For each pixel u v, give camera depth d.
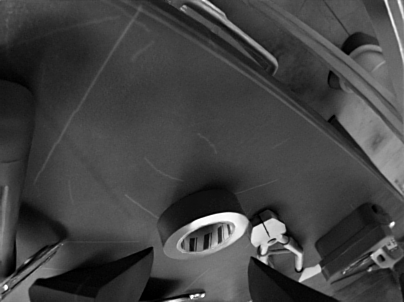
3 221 0.118
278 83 0.174
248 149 0.176
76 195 0.165
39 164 0.141
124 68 0.118
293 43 1.146
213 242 0.220
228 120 0.154
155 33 0.110
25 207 0.161
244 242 0.279
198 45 0.118
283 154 0.190
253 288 0.150
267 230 0.245
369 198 0.312
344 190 0.266
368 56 1.150
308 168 0.213
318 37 0.567
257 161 0.188
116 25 0.103
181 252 0.210
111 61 0.114
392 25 0.175
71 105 0.123
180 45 0.116
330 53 0.542
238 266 0.329
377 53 1.144
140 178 0.169
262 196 0.222
